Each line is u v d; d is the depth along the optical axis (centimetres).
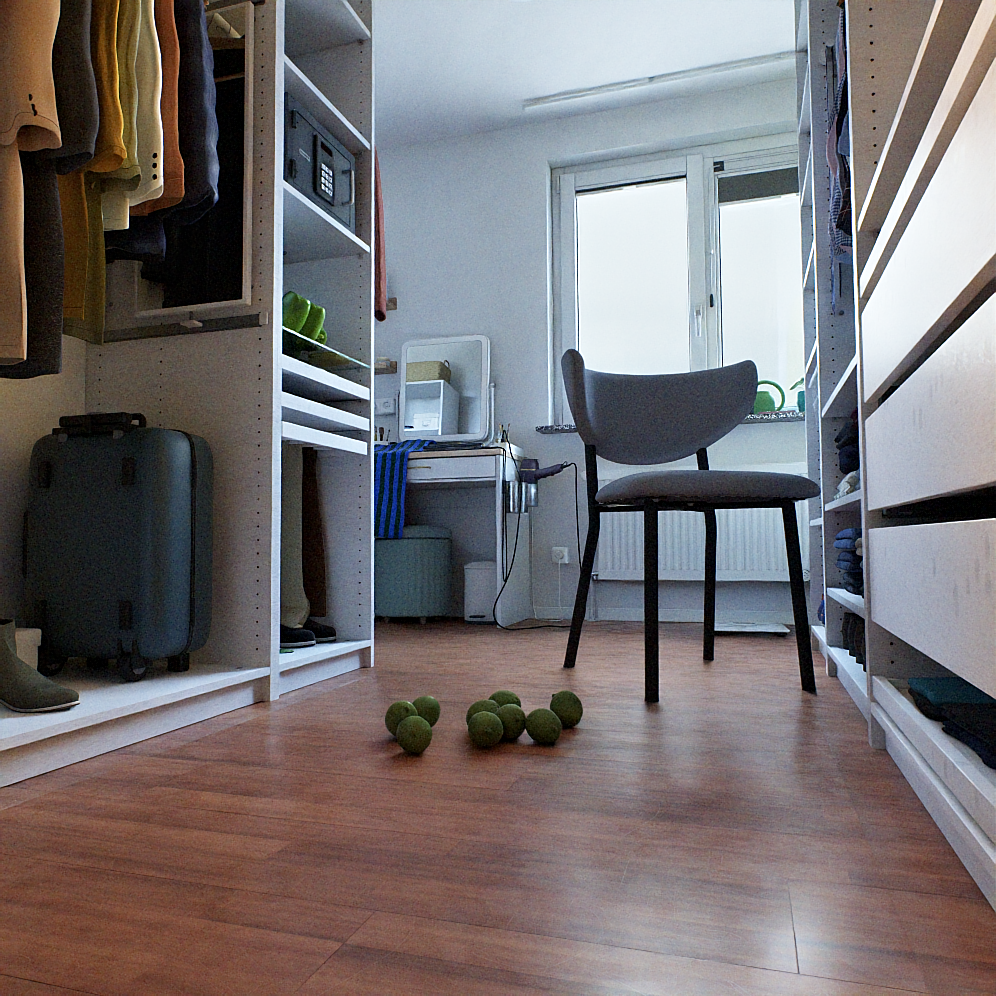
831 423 208.2
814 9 214.6
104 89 138.7
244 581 180.9
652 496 177.0
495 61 327.1
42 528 166.8
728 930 71.9
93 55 139.8
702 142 358.5
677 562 335.2
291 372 190.5
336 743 139.9
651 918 74.3
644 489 173.5
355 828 98.2
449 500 376.0
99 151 138.4
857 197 138.9
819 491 185.0
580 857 88.7
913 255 94.9
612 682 197.9
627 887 81.0
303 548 226.3
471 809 104.9
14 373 137.9
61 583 164.5
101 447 163.1
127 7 144.0
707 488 174.0
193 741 142.0
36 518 167.5
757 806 105.2
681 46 318.1
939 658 86.7
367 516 227.6
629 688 189.7
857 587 177.5
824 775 118.8
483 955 67.9
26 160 135.0
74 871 86.0
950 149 77.4
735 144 356.1
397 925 73.3
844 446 193.3
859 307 138.0
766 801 107.2
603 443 221.8
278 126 185.8
